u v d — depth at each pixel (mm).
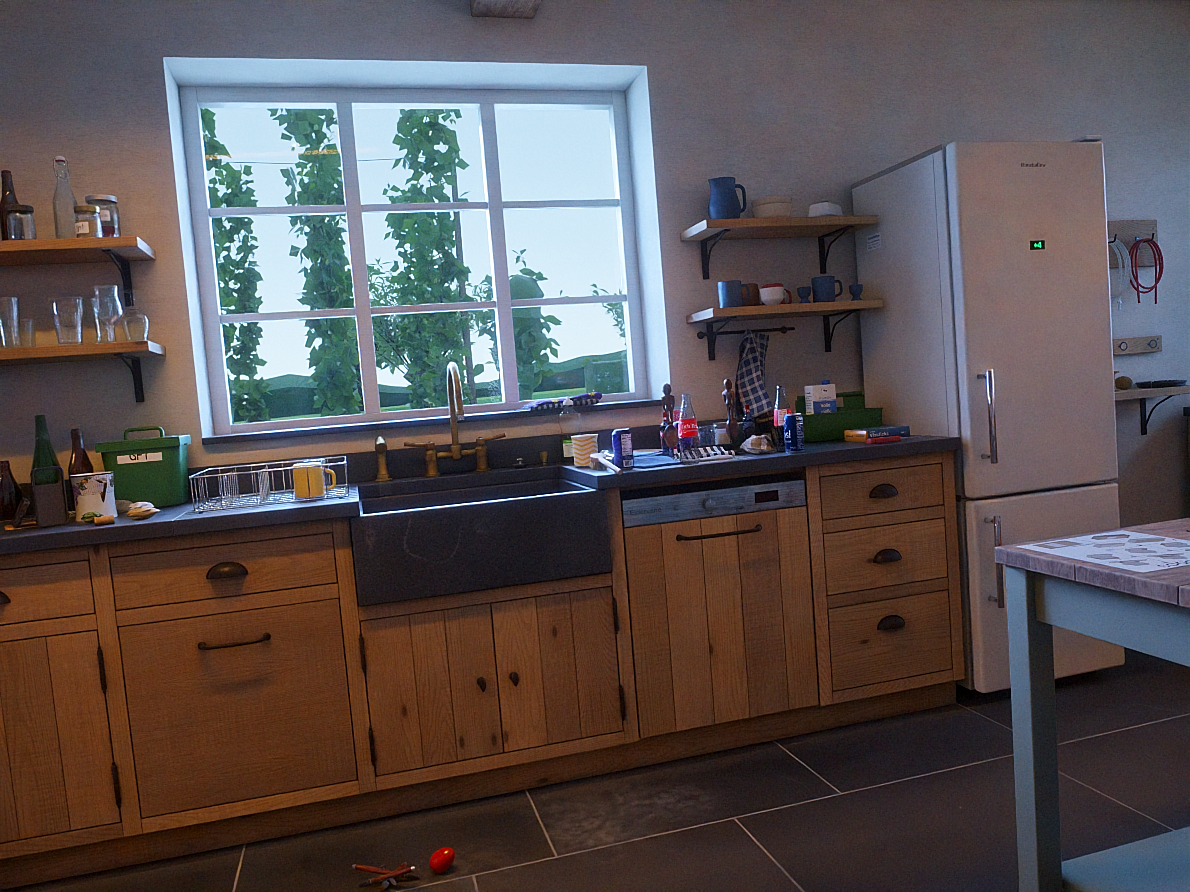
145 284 2784
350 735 2427
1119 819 2174
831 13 3384
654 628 2654
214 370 3089
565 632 2580
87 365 2749
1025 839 1678
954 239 2862
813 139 3385
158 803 2302
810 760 2661
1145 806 2225
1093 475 3020
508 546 2495
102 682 2243
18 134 2671
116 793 2262
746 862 2125
